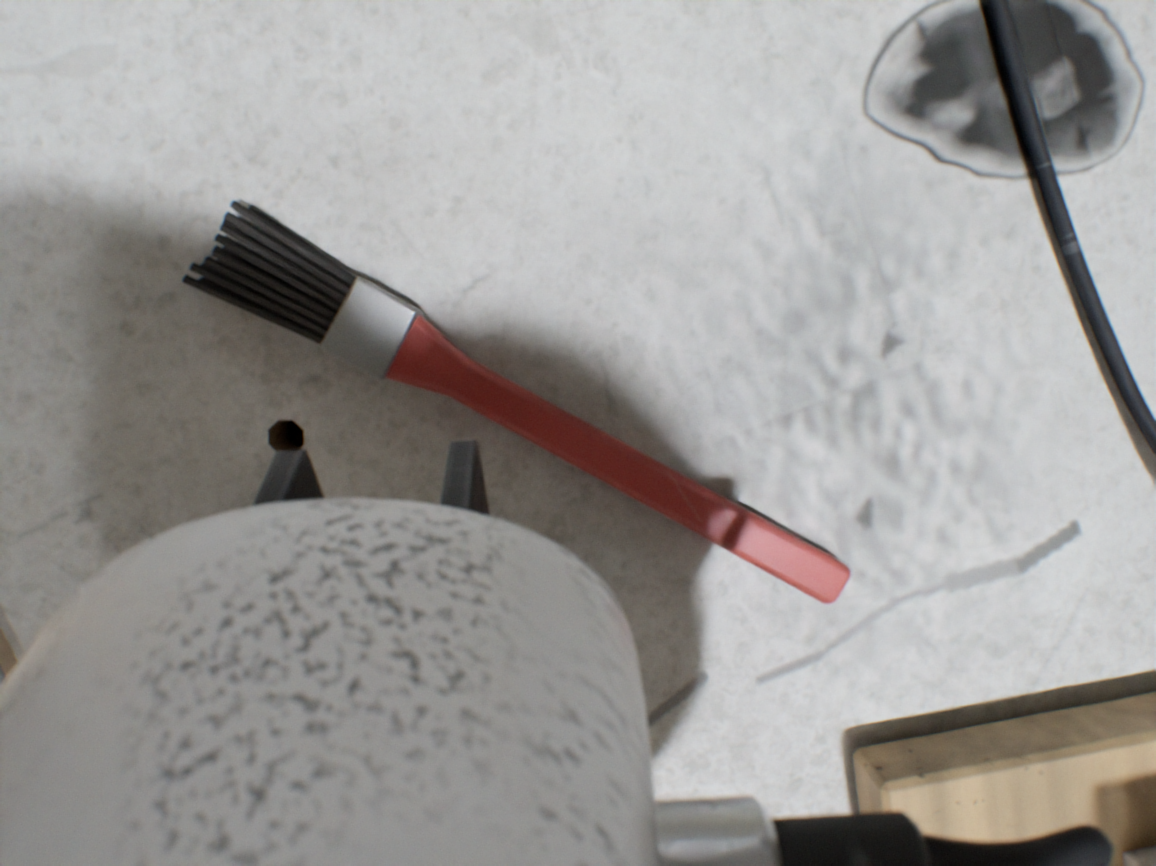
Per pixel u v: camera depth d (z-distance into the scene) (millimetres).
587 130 154
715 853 70
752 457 163
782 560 158
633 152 155
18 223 149
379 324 146
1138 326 165
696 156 155
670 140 155
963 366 164
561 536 162
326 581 72
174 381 154
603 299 157
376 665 66
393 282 155
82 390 153
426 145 152
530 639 74
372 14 149
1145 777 157
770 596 167
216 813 55
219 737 59
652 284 158
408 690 65
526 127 153
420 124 152
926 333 162
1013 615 171
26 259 150
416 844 55
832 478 165
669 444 162
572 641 77
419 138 152
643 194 156
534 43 151
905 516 166
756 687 169
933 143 158
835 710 170
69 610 79
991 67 157
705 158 156
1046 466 167
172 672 65
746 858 70
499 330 157
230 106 149
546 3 150
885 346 162
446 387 149
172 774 57
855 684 170
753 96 155
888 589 168
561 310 157
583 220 155
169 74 148
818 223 158
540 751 65
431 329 148
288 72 149
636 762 74
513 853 57
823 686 170
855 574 167
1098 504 169
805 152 157
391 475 159
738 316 160
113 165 149
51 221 149
